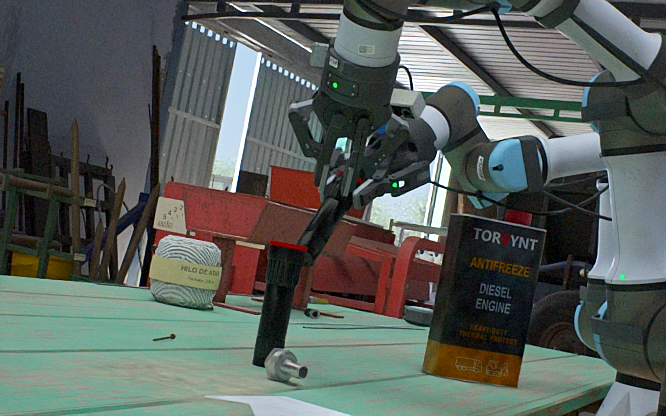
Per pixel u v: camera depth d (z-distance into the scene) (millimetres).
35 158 8196
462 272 1284
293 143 13169
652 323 1052
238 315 1663
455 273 1287
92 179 8957
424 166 1287
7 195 8174
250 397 829
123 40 9254
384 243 5556
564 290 8294
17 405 623
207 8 10598
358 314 2327
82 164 8777
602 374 1823
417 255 12248
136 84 9546
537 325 8257
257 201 4349
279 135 12845
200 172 11253
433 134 1358
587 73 12177
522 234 1301
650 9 8476
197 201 1836
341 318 2076
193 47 10737
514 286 1299
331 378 1072
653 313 1061
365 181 1268
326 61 1111
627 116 1059
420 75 13694
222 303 1788
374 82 1094
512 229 1298
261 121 12319
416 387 1131
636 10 8517
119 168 9511
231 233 1935
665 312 1044
